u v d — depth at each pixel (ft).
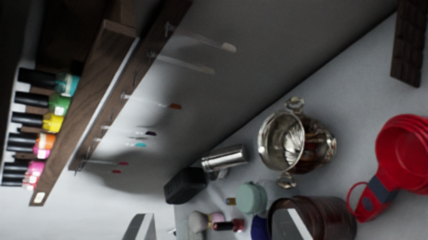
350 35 1.585
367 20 1.505
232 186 2.278
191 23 1.342
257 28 1.433
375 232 1.382
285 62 1.702
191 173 2.479
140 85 1.677
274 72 1.770
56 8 1.123
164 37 1.331
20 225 3.832
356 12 1.444
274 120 1.609
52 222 3.947
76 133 1.370
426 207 1.232
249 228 2.065
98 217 4.093
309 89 1.805
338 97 1.636
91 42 1.286
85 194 3.165
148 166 2.753
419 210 1.251
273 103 2.092
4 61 1.365
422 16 1.301
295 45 1.586
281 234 0.360
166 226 5.418
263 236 1.816
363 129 1.496
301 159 1.456
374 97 1.472
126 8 0.960
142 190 3.350
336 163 1.592
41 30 1.247
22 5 1.134
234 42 1.493
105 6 1.148
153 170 2.862
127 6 0.967
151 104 1.862
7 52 1.321
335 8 1.399
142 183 3.142
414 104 1.321
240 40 1.487
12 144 1.694
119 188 3.167
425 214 1.231
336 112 1.633
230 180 2.308
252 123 2.188
